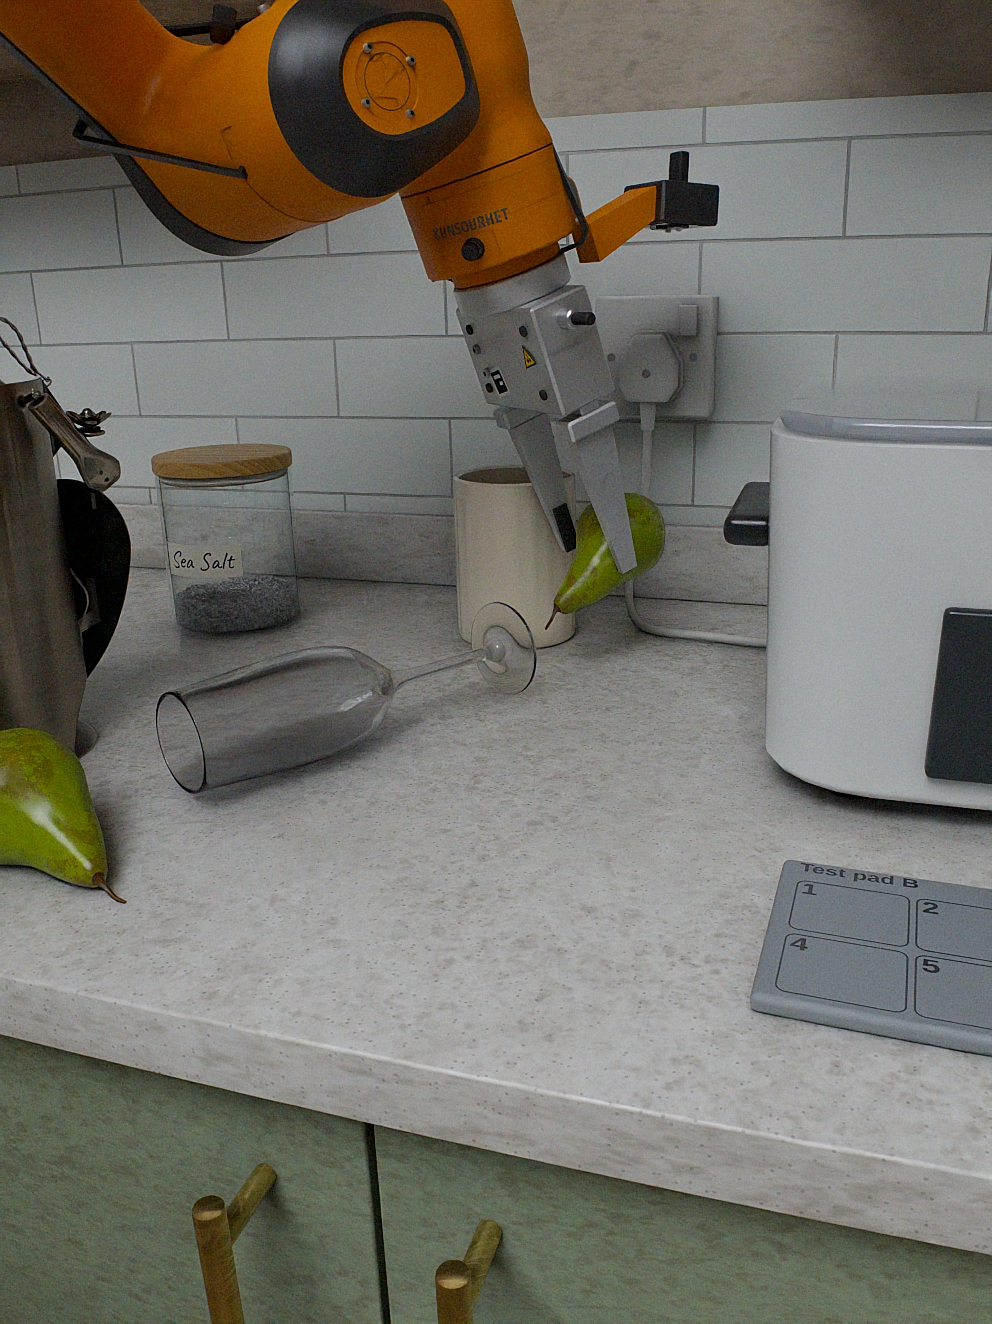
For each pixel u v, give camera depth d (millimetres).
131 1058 384
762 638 752
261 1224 423
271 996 378
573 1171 363
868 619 454
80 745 595
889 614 450
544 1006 369
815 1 699
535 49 763
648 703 639
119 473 552
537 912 426
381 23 455
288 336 887
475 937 411
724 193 749
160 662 734
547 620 735
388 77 462
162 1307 464
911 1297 337
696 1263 360
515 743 587
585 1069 338
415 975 388
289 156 465
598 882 447
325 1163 400
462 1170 379
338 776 552
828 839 476
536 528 710
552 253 576
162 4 676
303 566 944
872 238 729
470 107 496
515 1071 338
